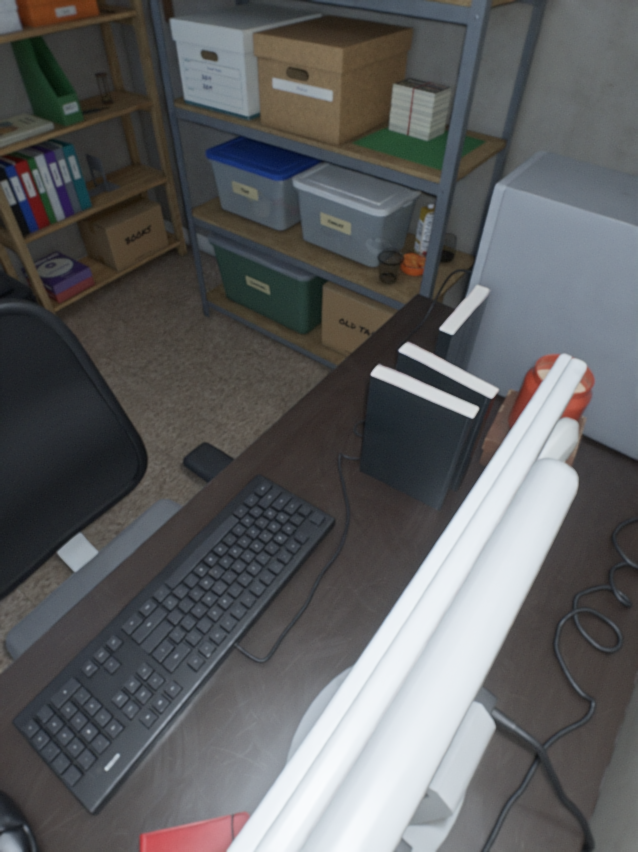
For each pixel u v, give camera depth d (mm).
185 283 2844
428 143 1638
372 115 1692
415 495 785
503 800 532
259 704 593
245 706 591
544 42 1473
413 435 699
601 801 677
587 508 784
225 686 606
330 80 1495
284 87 1597
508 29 1508
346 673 612
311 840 229
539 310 789
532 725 582
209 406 2212
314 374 2360
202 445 1156
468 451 728
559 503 352
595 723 583
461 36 1595
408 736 253
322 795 209
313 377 2346
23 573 1048
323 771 215
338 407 919
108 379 2315
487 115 1694
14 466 963
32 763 546
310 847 226
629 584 700
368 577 703
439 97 1578
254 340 2517
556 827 516
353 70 1502
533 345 832
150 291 2787
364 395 941
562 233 699
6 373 911
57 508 1060
